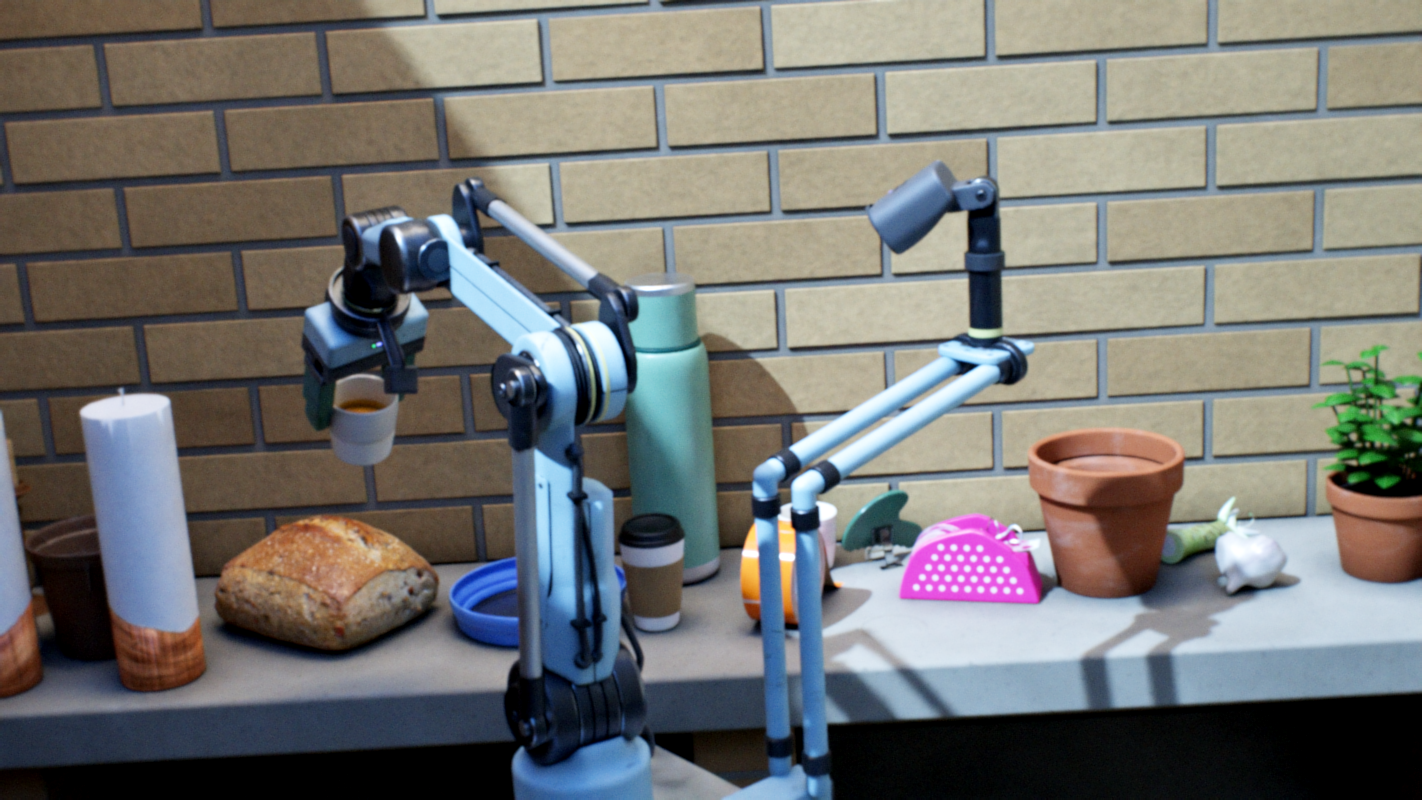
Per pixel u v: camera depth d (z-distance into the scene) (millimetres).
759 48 1943
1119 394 2042
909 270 2005
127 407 1753
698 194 1983
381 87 1951
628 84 1955
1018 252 2000
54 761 1776
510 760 2150
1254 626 1794
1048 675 1758
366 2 1929
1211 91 1957
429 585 1925
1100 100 1962
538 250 1376
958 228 1993
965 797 2165
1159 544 1876
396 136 1965
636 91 1954
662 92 1957
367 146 1967
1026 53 1946
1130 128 1969
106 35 1939
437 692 1760
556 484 1267
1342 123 1966
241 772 2152
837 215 1992
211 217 1985
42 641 1932
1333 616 1806
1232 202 1988
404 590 1890
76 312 2012
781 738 1476
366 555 1882
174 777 2154
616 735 1340
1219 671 1758
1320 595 1858
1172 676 1759
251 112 1957
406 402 2040
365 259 1521
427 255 1429
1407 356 2033
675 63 1947
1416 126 1967
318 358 1608
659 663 1789
